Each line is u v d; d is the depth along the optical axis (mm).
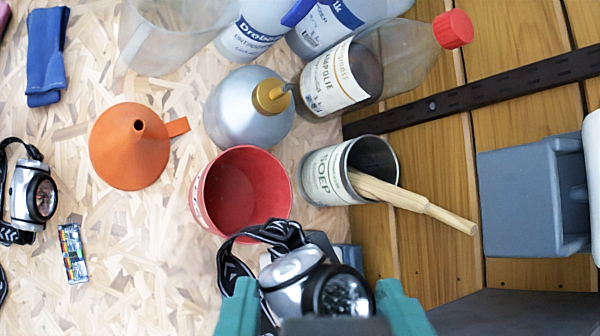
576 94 321
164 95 414
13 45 293
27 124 304
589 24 304
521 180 242
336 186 443
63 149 331
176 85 424
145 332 358
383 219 517
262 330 241
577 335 213
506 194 251
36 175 265
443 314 315
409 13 479
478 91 389
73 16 344
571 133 269
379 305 196
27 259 286
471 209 410
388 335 102
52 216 283
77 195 336
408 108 465
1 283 255
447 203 435
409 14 479
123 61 384
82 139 347
